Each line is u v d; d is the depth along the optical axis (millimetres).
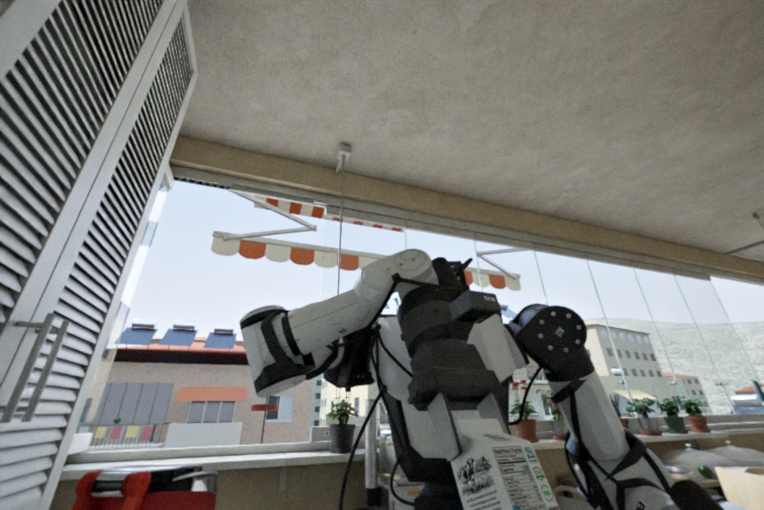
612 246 2842
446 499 544
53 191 772
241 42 1405
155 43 895
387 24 1348
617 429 578
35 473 656
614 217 2748
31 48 492
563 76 1571
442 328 423
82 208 671
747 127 1876
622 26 1368
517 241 2531
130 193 1018
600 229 2875
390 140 1928
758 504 1361
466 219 2404
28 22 476
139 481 157
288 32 1371
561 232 2673
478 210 2449
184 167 1845
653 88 1637
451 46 1434
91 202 698
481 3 1283
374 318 484
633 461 555
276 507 1318
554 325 597
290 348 479
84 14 1104
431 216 2324
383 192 2207
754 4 1300
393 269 491
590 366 601
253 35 1380
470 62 1501
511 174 2224
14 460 579
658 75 1573
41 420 645
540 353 597
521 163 2125
